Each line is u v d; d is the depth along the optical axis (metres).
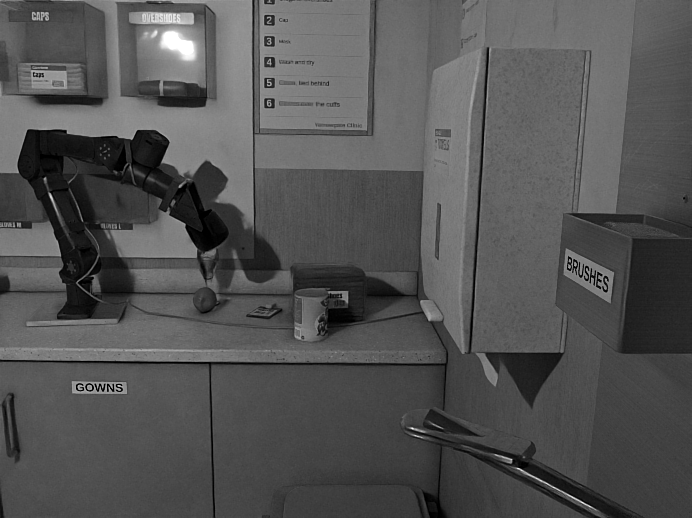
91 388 1.392
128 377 1.390
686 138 0.482
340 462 1.449
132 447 1.423
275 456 1.440
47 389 1.389
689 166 0.478
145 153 1.401
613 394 0.599
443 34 1.495
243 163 1.749
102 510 1.451
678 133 0.493
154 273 1.796
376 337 1.471
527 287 0.716
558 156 0.688
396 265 1.835
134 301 1.723
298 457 1.443
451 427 0.324
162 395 1.402
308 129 1.743
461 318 0.719
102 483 1.438
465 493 1.217
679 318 0.431
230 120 1.725
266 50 1.701
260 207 1.787
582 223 0.496
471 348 0.729
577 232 0.506
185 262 1.810
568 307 0.522
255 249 1.810
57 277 1.788
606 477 0.610
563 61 0.669
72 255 1.545
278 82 1.719
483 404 1.095
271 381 1.405
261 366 1.397
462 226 0.700
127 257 1.790
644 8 0.546
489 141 0.682
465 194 0.692
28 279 1.786
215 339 1.434
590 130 0.670
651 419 0.529
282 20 1.688
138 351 1.363
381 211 1.802
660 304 0.428
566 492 0.292
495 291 0.716
